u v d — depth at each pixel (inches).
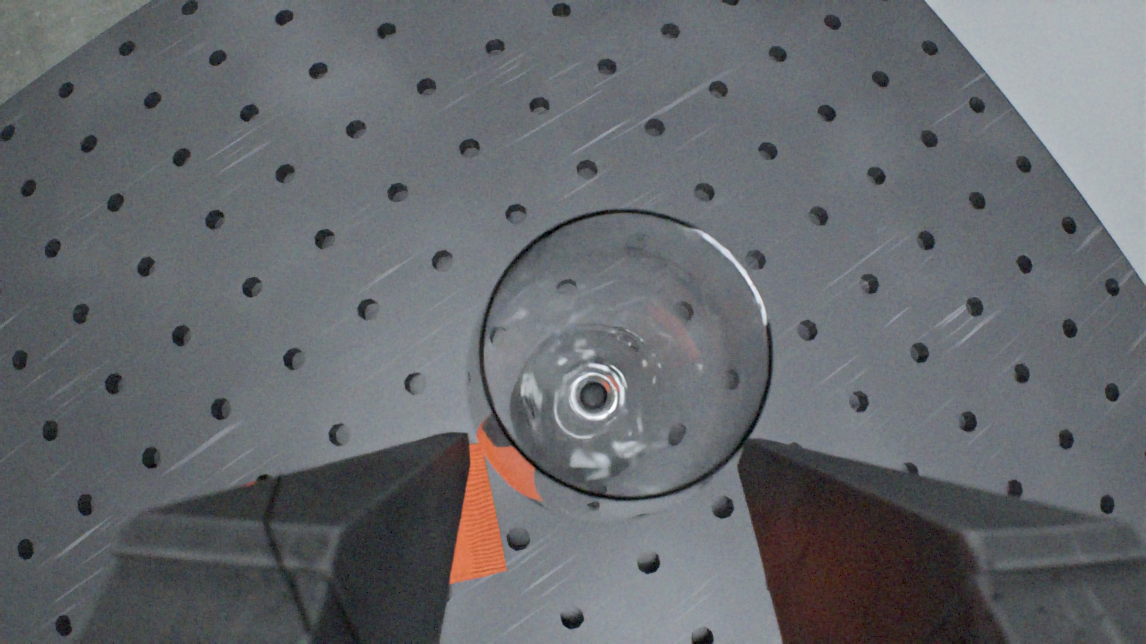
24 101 14.09
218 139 14.13
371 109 14.44
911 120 15.14
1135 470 13.84
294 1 14.89
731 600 12.89
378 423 13.18
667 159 14.57
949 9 15.34
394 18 14.91
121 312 13.28
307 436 13.04
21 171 13.75
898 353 14.03
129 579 2.29
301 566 2.35
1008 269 14.57
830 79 15.21
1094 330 14.42
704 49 15.17
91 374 13.00
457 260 13.89
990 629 2.40
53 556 12.23
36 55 52.26
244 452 12.91
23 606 11.98
